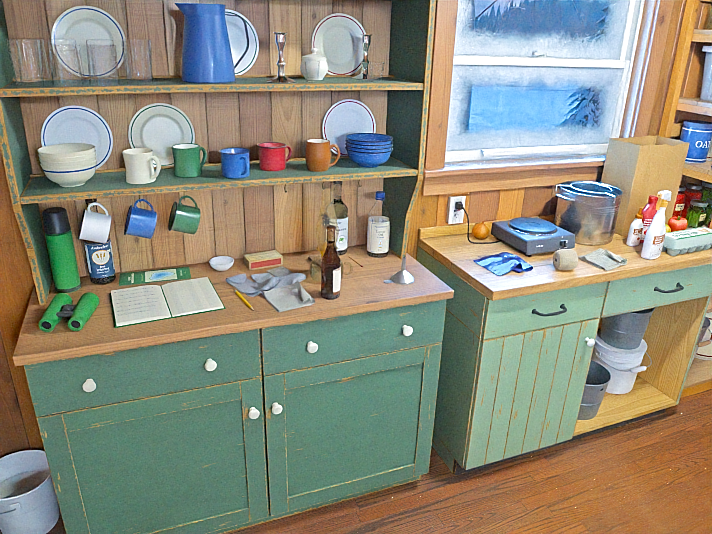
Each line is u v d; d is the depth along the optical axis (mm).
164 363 1599
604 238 2313
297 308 1723
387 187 2148
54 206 1769
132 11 1650
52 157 1515
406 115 1931
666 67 2508
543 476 2309
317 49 1873
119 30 1640
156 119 1782
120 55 1660
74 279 1766
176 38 1722
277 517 2063
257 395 1757
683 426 2626
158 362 1591
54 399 1516
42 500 1897
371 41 1952
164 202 1895
